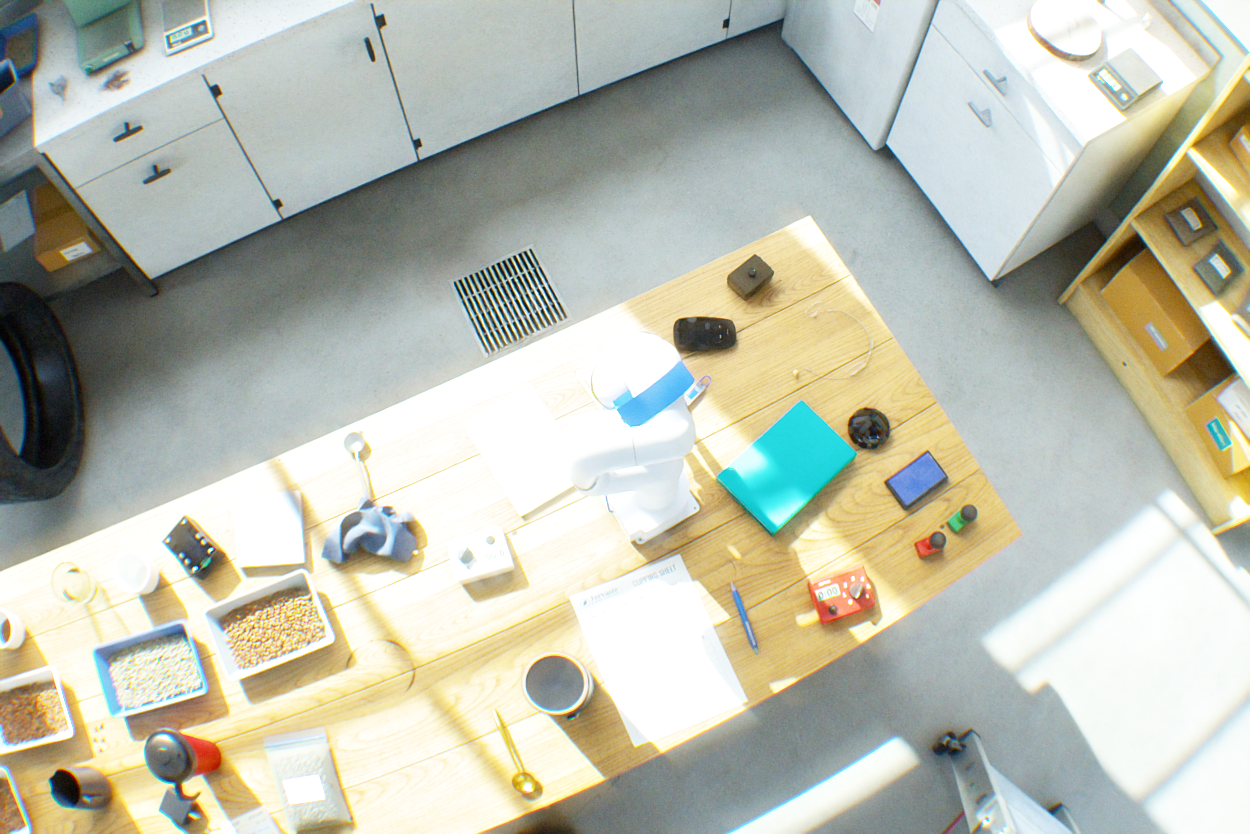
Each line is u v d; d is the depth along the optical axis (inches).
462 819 49.35
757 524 61.14
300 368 104.30
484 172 119.74
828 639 56.71
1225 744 78.71
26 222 101.96
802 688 86.30
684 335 68.08
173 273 110.43
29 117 80.07
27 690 50.02
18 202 103.59
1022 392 104.48
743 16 125.07
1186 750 79.04
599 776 51.47
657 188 118.96
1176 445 97.52
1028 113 89.11
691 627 57.13
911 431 64.83
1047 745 81.34
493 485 62.22
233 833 46.96
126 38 82.85
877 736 83.17
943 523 61.04
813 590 57.51
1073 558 93.15
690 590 58.53
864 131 121.02
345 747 51.48
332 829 48.11
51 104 80.96
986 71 90.51
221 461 97.44
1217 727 80.08
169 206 97.37
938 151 107.86
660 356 46.06
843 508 61.75
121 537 58.01
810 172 120.84
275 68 90.51
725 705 54.23
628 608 57.78
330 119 101.12
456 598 57.75
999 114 93.80
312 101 97.31
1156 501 96.37
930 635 89.10
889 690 85.92
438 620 56.85
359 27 92.42
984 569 92.95
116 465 95.98
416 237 114.33
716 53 131.53
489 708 53.73
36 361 98.35
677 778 80.99
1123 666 85.64
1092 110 82.76
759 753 82.48
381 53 97.18
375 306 109.05
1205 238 90.89
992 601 90.90
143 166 90.32
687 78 128.87
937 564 59.42
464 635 56.39
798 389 66.63
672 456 45.85
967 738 79.84
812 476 62.05
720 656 56.06
